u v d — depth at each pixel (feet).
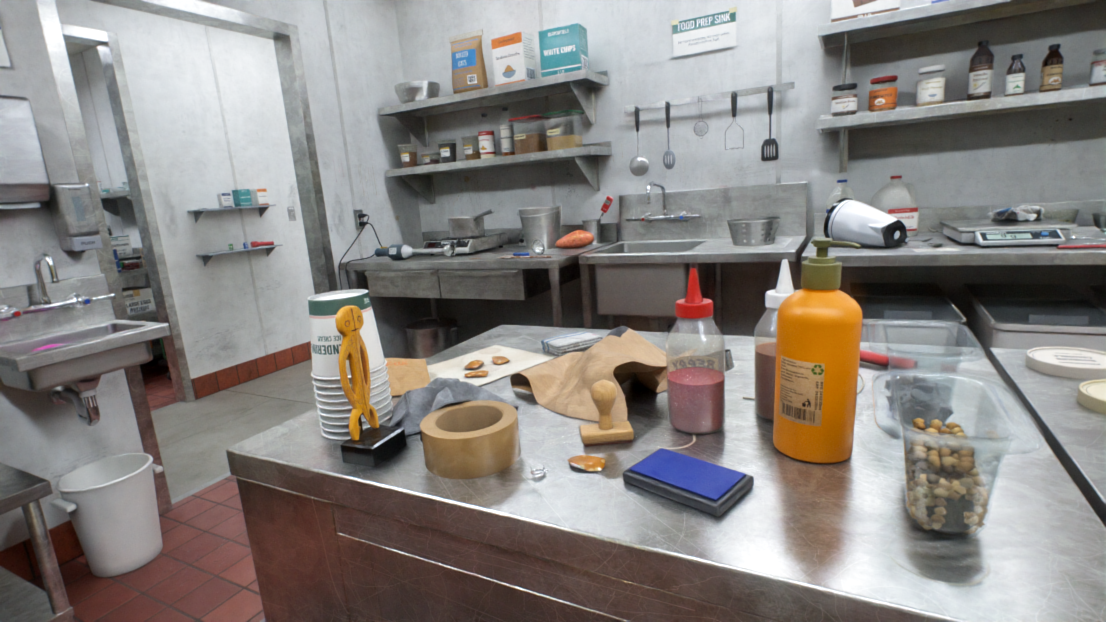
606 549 1.650
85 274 7.100
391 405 2.636
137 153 11.716
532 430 2.425
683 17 9.160
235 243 13.641
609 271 8.714
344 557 2.278
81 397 6.623
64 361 5.837
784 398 1.987
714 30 8.955
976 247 6.357
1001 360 2.806
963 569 1.403
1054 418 2.154
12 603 5.397
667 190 9.881
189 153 12.637
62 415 6.934
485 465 2.054
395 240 11.903
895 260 6.342
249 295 13.999
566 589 1.771
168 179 12.266
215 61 13.088
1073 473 1.849
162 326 6.645
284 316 14.883
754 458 2.034
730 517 1.694
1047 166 7.477
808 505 1.723
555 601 1.803
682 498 1.774
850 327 1.843
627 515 1.746
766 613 1.458
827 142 8.594
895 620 1.311
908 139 8.116
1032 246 6.122
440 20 11.257
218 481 8.824
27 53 6.541
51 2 6.718
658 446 2.186
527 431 2.419
